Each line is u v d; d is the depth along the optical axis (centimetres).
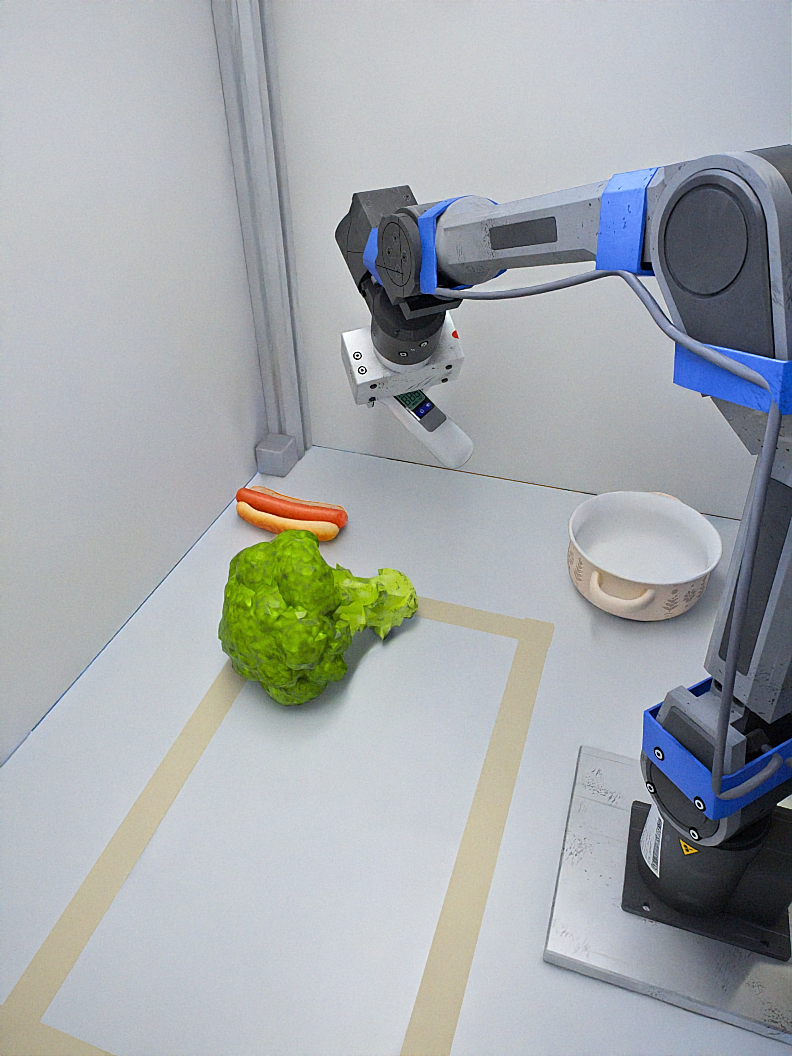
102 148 56.8
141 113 60.2
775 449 28.3
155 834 54.3
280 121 73.3
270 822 55.0
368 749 59.9
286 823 54.9
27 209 51.3
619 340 75.6
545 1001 45.5
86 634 66.1
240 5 65.1
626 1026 44.4
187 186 67.7
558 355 78.6
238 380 83.1
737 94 60.8
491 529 82.2
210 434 79.6
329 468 92.1
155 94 61.3
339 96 70.7
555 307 75.8
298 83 71.2
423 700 63.7
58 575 61.2
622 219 34.2
